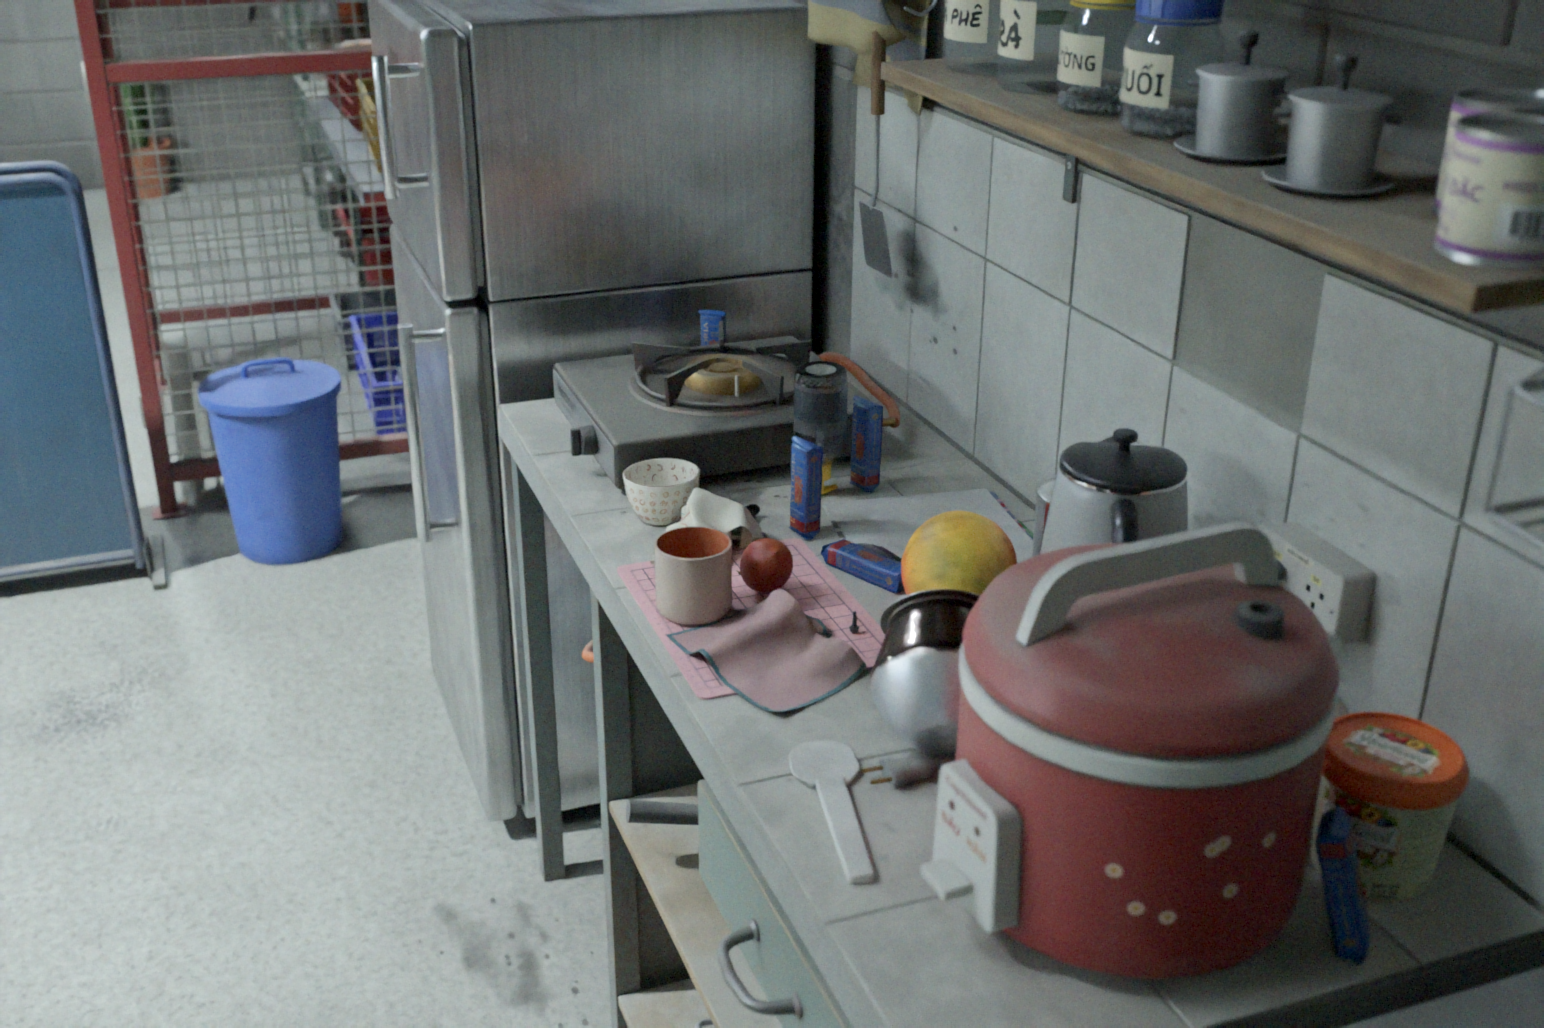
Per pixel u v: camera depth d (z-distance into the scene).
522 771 2.615
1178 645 1.109
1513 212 0.968
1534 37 1.148
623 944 2.103
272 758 2.876
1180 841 1.100
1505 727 1.262
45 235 3.164
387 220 6.114
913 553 1.631
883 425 2.078
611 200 2.282
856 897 1.266
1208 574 1.201
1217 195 1.170
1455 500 1.276
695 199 2.326
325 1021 2.272
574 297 2.321
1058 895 1.146
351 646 3.244
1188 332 1.592
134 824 2.694
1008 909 1.172
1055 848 1.133
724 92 2.278
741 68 2.272
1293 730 1.088
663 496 1.850
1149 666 1.094
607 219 2.291
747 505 1.900
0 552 3.377
